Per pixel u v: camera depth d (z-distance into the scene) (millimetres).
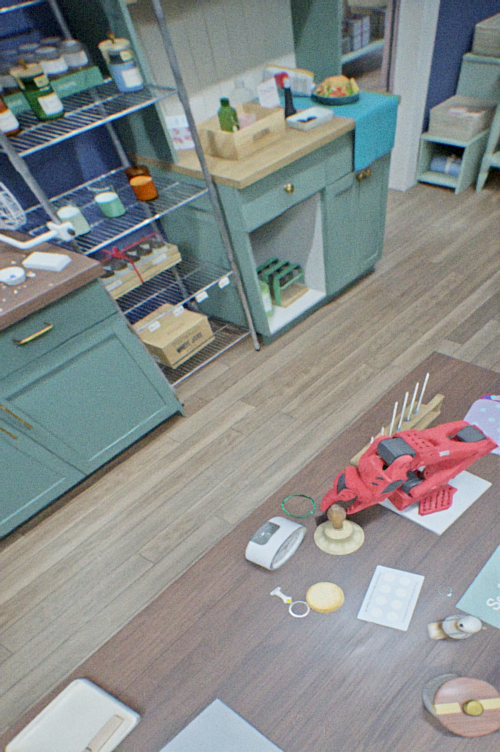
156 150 1492
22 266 1194
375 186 2001
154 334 1885
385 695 590
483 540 698
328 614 650
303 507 745
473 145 2677
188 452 1922
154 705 597
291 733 572
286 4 1623
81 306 1285
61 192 1502
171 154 1473
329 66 1744
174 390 1943
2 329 1115
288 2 1623
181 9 1396
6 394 1288
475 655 611
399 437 490
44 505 1694
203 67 1552
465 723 484
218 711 586
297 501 751
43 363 1312
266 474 1843
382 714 579
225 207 1556
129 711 582
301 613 652
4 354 1209
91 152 1492
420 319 2299
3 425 1346
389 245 2658
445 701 496
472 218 2767
